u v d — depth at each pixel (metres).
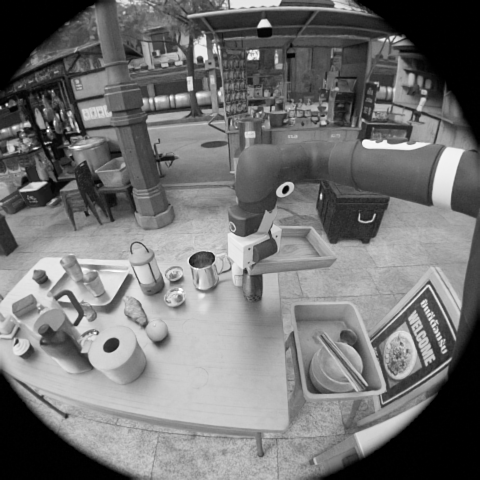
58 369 0.640
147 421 0.881
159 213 2.639
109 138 3.066
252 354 0.662
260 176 0.418
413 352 0.836
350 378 0.728
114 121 2.028
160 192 2.560
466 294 0.165
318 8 1.318
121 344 0.587
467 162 0.238
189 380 0.612
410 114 3.576
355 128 2.691
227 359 0.656
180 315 0.794
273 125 2.921
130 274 0.982
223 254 0.859
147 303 0.847
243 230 0.480
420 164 0.286
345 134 2.753
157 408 0.553
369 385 0.761
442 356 0.681
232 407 0.548
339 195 1.906
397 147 0.321
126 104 1.955
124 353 0.568
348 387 0.741
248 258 0.533
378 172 0.342
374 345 1.105
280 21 1.730
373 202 1.882
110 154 2.971
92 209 2.710
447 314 0.723
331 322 1.039
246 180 0.433
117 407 0.555
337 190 1.984
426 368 0.738
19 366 0.636
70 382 0.608
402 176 0.310
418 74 3.656
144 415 0.540
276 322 0.744
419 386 0.735
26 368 0.634
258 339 0.700
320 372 0.806
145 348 0.699
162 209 2.645
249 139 2.619
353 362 0.774
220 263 0.997
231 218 0.482
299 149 0.458
